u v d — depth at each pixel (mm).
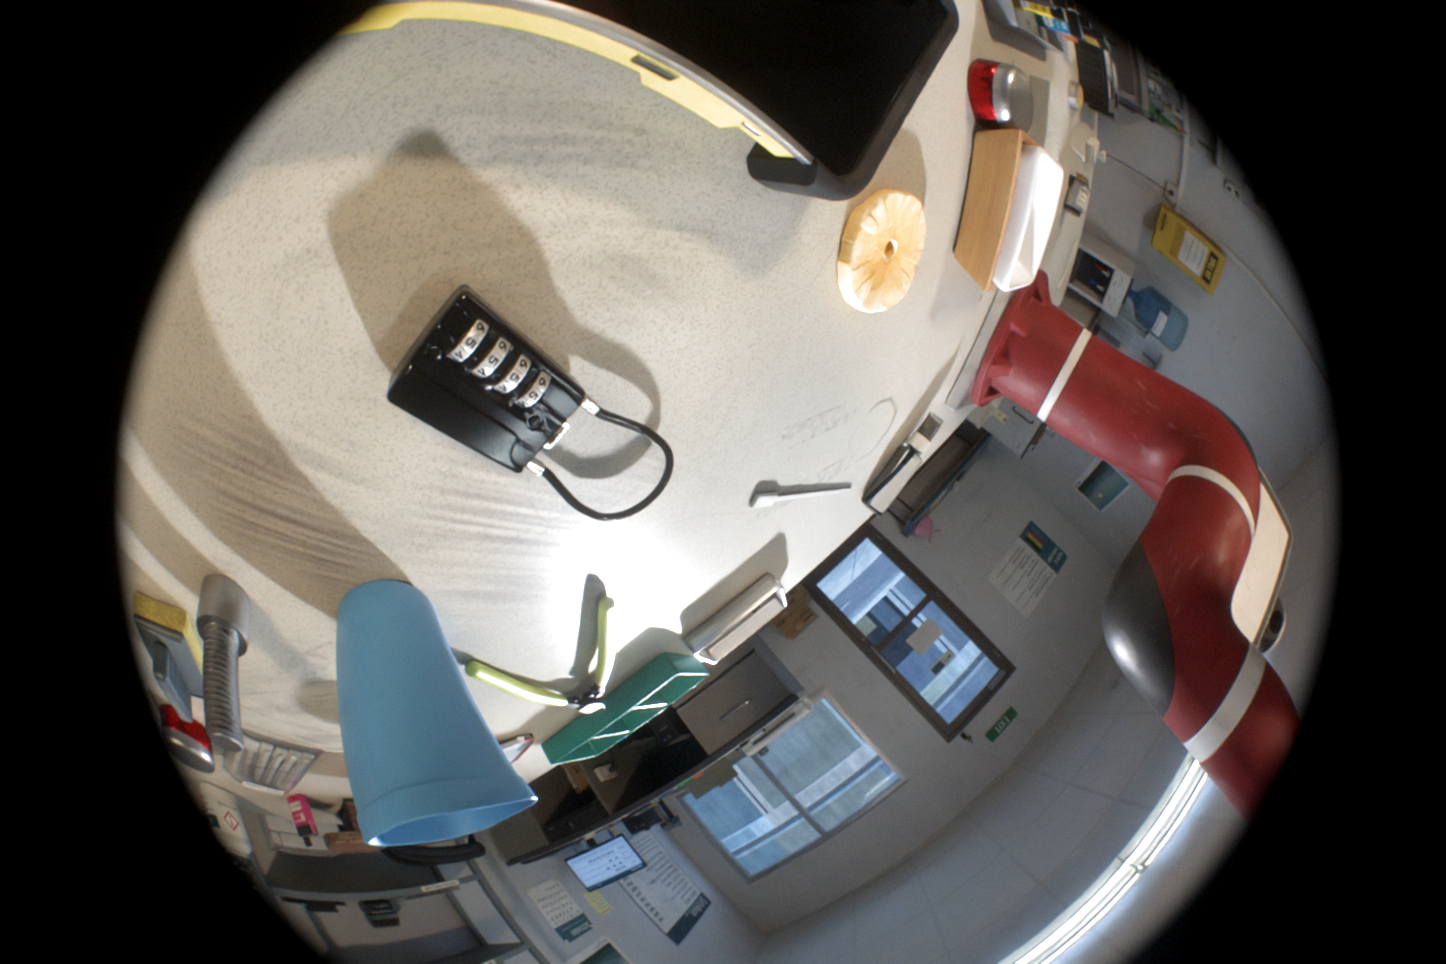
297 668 91
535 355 97
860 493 403
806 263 149
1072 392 290
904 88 64
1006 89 77
